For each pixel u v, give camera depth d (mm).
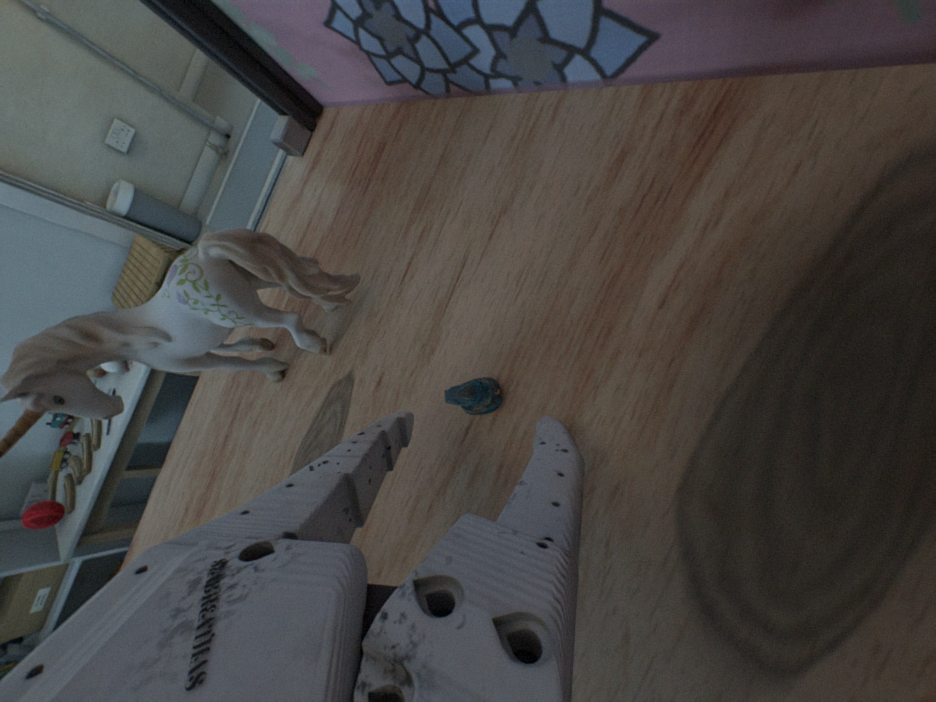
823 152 99
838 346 90
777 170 104
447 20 140
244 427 223
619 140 131
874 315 88
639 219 122
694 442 101
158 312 146
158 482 269
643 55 121
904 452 81
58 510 1160
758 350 98
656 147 124
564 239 135
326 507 73
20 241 1108
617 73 131
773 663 85
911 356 83
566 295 130
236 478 216
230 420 233
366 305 186
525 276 140
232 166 2174
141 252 1206
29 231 1114
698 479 99
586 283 127
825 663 81
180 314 145
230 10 190
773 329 97
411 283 172
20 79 1666
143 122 2018
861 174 94
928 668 73
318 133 248
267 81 220
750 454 95
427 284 167
